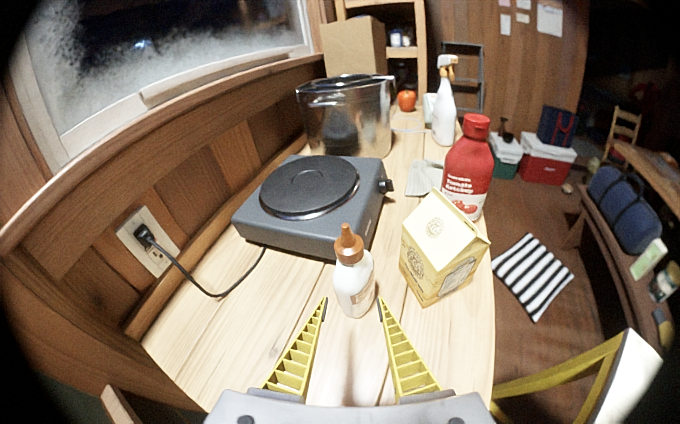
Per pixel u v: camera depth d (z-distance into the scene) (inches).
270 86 20.95
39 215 3.53
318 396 7.46
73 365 3.94
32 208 3.18
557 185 62.62
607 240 24.24
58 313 4.31
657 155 22.19
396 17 57.92
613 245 22.15
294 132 27.81
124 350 7.97
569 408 13.73
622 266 18.38
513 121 71.60
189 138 13.38
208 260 14.90
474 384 6.63
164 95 12.92
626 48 50.50
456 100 76.57
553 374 9.20
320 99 18.62
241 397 2.17
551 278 33.40
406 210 16.84
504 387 15.57
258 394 2.84
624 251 19.75
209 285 13.03
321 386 7.87
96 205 7.35
